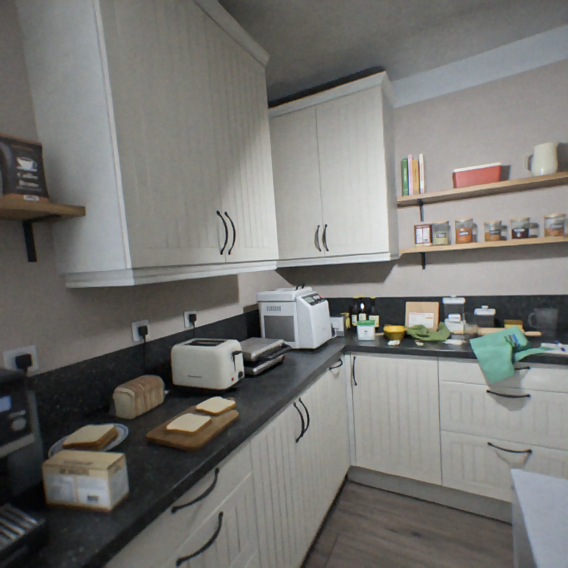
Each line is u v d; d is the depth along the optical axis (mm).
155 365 1486
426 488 1907
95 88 955
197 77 1241
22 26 1073
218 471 943
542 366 1531
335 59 1936
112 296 1327
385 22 1666
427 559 1557
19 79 1071
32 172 985
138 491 777
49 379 1107
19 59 1074
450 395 1726
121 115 958
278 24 1621
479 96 2021
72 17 963
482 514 1786
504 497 1666
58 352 1147
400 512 1840
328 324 2025
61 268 1135
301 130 2176
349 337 2110
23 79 1081
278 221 2327
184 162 1173
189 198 1191
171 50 1132
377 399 1909
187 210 1181
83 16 942
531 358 1530
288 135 2220
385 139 1997
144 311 1459
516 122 1953
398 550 1611
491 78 1986
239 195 1460
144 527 710
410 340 1930
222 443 959
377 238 2028
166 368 1540
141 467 870
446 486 1787
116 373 1318
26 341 1065
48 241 1127
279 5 1505
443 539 1656
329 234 2166
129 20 992
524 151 1951
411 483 1944
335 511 1880
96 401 1245
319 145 2130
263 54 1621
